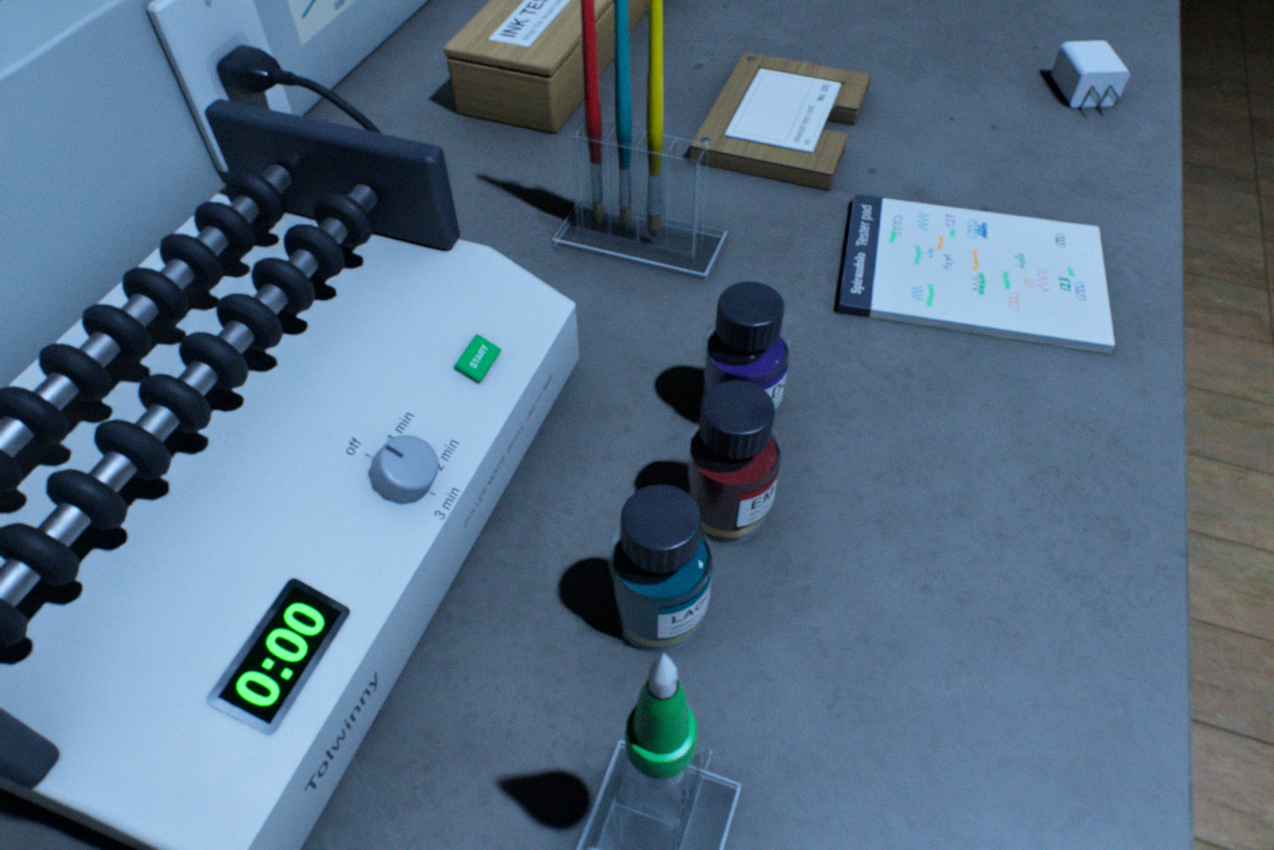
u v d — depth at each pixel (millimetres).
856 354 497
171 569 335
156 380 338
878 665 382
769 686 377
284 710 318
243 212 420
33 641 317
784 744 361
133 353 373
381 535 362
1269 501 1506
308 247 397
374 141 415
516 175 605
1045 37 716
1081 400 475
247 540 343
